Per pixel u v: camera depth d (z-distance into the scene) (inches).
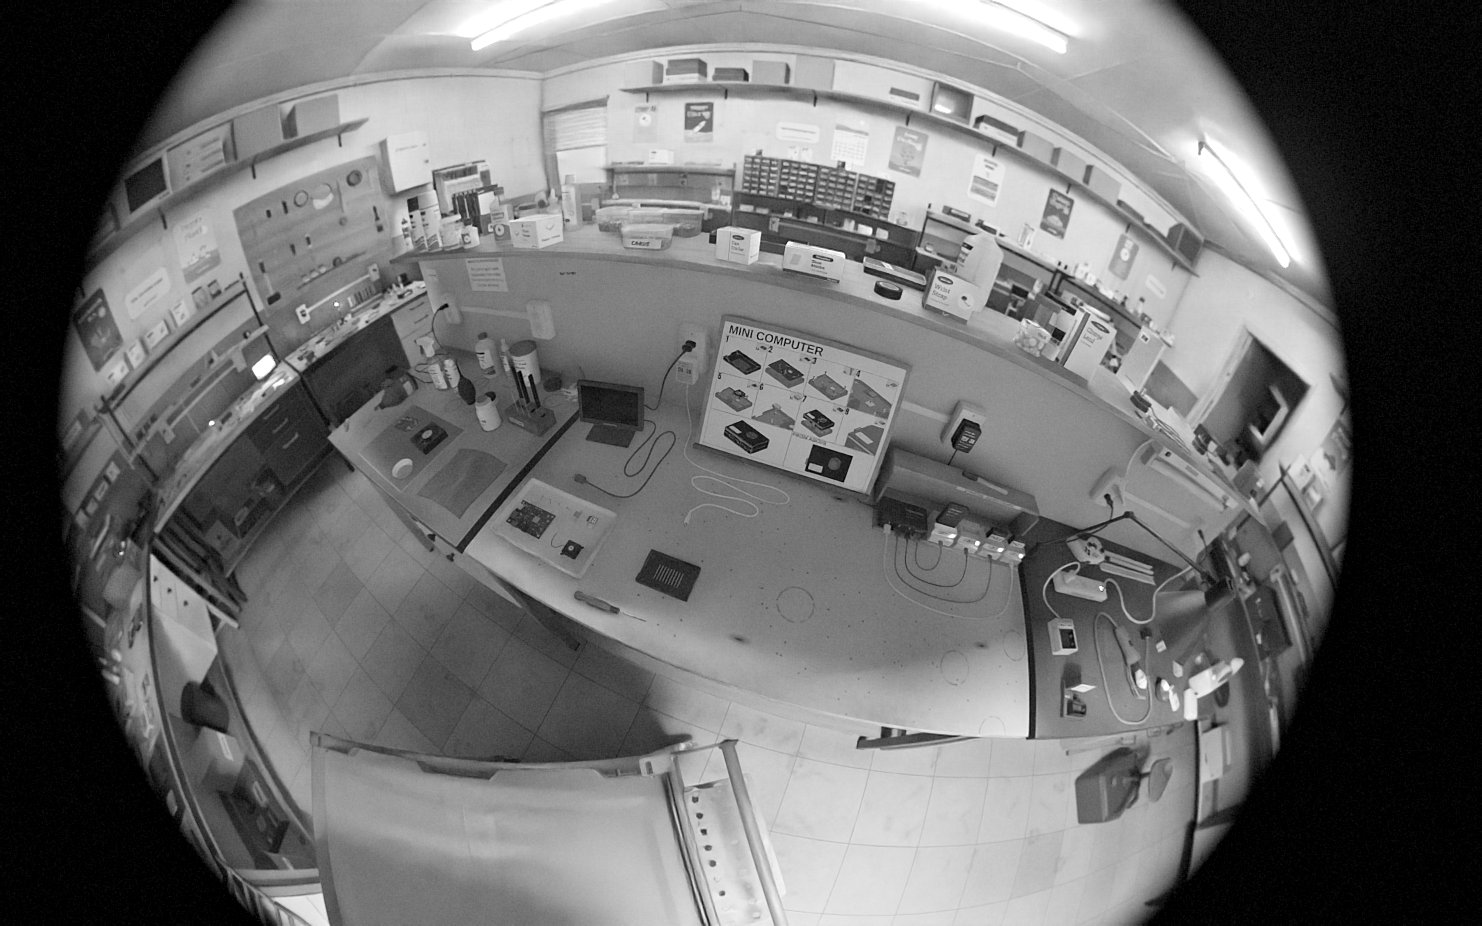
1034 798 24.13
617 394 33.28
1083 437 23.07
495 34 41.37
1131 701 12.76
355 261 63.15
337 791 7.90
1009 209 72.82
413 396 40.01
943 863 21.18
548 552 26.18
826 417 30.47
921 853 23.52
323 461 60.88
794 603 24.55
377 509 60.42
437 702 37.07
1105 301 70.33
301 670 31.17
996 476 30.50
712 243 29.04
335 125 32.70
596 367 41.58
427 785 10.98
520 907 6.96
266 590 38.33
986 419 27.44
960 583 25.26
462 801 11.00
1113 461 22.28
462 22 31.37
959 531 27.10
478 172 86.80
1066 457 25.20
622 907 8.22
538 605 35.03
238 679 21.63
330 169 41.91
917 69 55.77
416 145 59.90
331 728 26.79
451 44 39.64
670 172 107.32
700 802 15.53
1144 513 22.50
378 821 7.89
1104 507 25.48
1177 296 48.03
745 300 29.84
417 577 51.56
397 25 20.93
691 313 32.57
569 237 31.31
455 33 35.00
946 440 29.22
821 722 36.00
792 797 33.17
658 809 12.90
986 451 29.38
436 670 40.71
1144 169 29.81
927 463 28.62
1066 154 46.08
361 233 61.05
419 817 9.32
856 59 61.43
